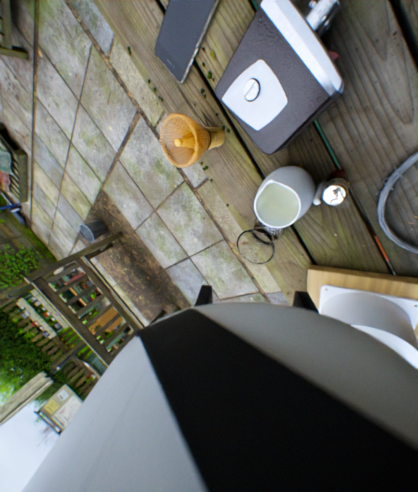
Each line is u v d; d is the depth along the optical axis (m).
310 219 0.314
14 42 1.535
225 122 0.307
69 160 1.970
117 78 1.239
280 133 0.232
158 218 1.710
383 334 0.249
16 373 7.461
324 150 0.261
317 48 0.181
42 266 3.891
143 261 2.230
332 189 0.206
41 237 3.784
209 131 0.283
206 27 0.256
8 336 7.460
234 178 0.346
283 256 0.373
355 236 0.294
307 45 0.183
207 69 0.284
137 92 1.212
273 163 0.301
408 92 0.202
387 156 0.233
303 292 0.069
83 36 1.210
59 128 1.791
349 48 0.208
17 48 1.478
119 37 0.326
